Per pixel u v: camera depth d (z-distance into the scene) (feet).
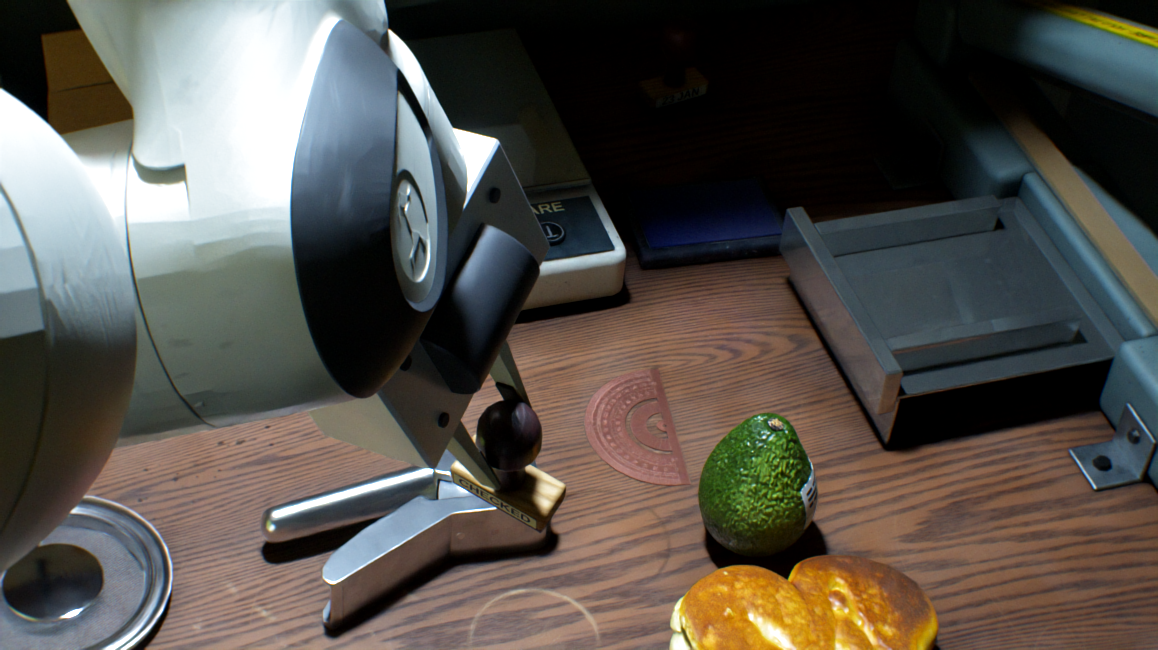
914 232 4.397
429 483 3.852
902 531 3.998
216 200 1.833
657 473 4.055
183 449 4.000
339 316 1.851
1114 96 4.096
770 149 4.861
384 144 1.898
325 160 1.853
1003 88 4.738
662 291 4.457
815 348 4.364
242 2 1.880
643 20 5.212
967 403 4.278
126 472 3.944
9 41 4.657
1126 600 3.915
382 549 3.683
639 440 4.117
